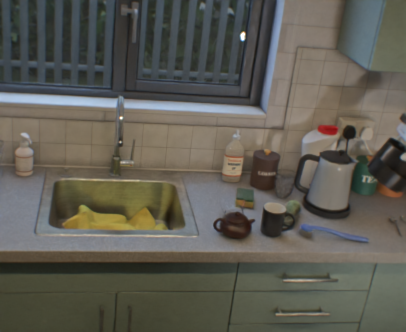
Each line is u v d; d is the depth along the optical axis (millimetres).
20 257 1774
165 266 1917
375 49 1987
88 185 2256
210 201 2191
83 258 1809
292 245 1962
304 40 2272
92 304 1936
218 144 2392
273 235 1991
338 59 2315
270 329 2101
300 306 2077
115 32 2258
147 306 1974
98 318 1964
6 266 1825
